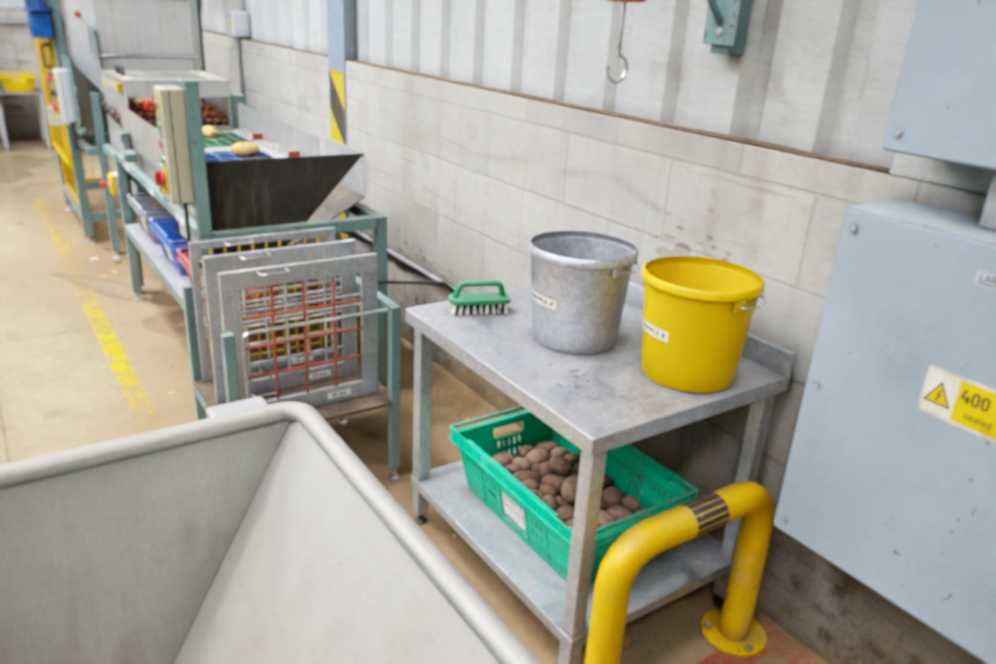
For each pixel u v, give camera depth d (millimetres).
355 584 422
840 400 1568
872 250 1456
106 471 470
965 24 1275
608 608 1621
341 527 449
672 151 2090
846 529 1609
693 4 2056
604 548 1895
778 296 1888
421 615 381
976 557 1393
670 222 2140
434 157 3157
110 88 3982
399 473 2632
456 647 359
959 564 1421
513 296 2267
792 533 1726
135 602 490
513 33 2679
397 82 3308
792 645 2003
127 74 4197
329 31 3780
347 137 3836
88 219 4712
